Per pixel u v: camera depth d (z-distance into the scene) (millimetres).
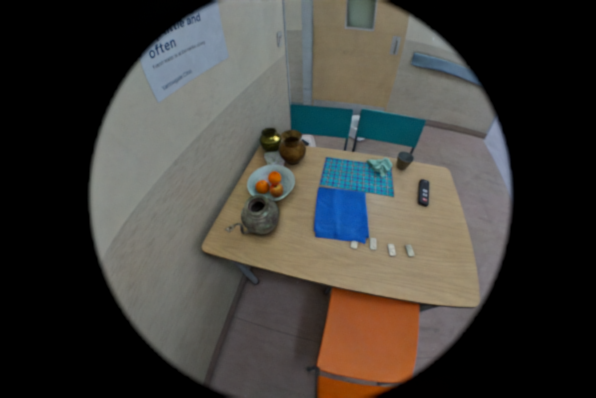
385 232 768
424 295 607
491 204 1695
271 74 1160
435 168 995
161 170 528
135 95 392
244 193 918
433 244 723
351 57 2029
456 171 1998
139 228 480
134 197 452
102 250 365
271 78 1173
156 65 422
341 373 678
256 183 877
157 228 544
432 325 1109
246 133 1004
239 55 783
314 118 1316
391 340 749
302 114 1315
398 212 826
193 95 589
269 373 996
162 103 481
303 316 1202
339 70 2179
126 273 443
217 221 823
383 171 964
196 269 769
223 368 1003
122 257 429
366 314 824
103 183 358
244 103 922
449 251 700
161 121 493
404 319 797
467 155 2176
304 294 1290
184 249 681
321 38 1943
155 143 489
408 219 802
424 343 1044
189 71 543
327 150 1106
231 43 707
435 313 1155
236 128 898
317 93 2478
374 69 2066
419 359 983
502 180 1902
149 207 506
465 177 1938
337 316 826
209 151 736
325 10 1703
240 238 769
